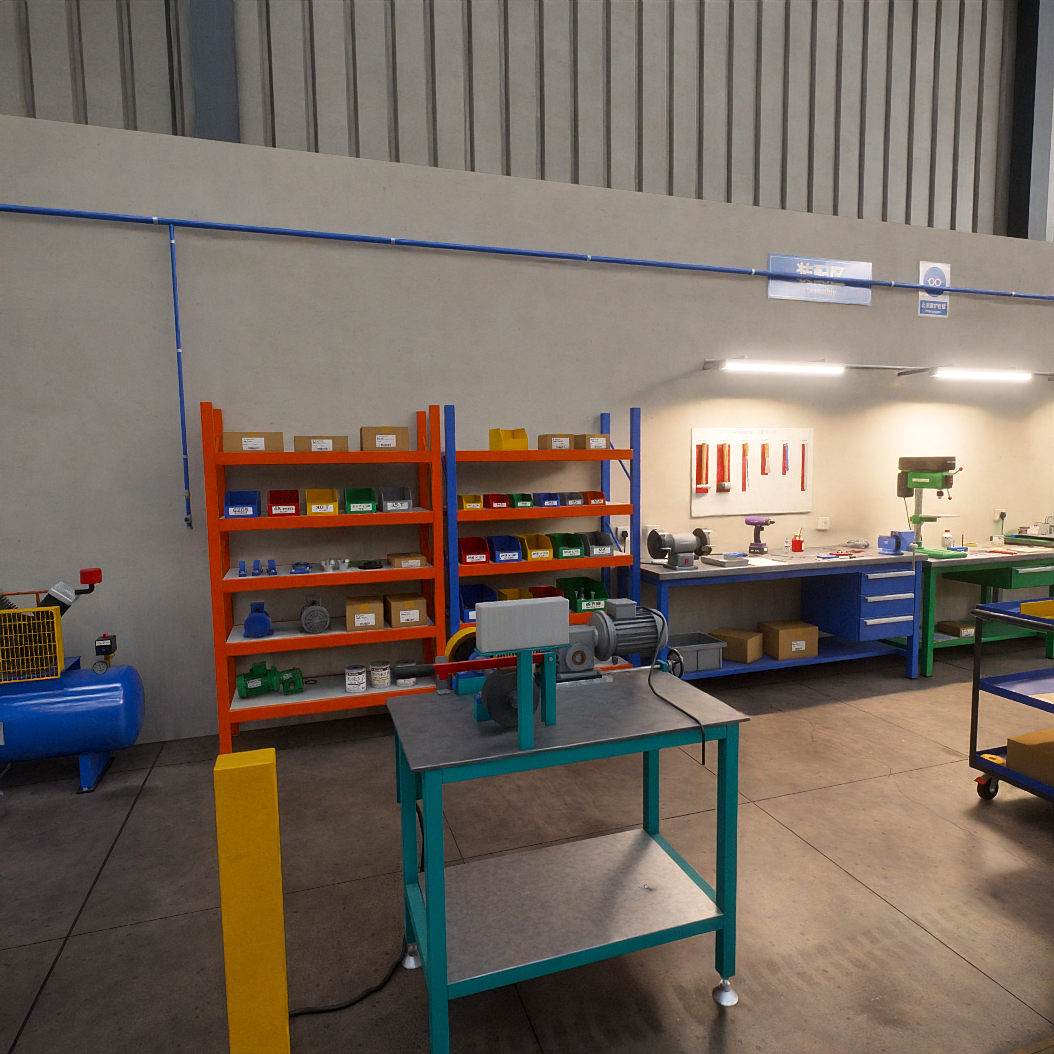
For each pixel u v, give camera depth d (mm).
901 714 3926
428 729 1747
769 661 4396
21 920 2238
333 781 3196
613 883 1966
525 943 1725
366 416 3898
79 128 3358
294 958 2045
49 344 3393
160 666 3671
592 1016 1813
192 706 3737
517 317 4126
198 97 3506
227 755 1488
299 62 3793
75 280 3405
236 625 3729
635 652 2147
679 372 4498
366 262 3829
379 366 3898
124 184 3436
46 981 1979
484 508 3767
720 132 4635
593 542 4167
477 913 1844
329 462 3405
